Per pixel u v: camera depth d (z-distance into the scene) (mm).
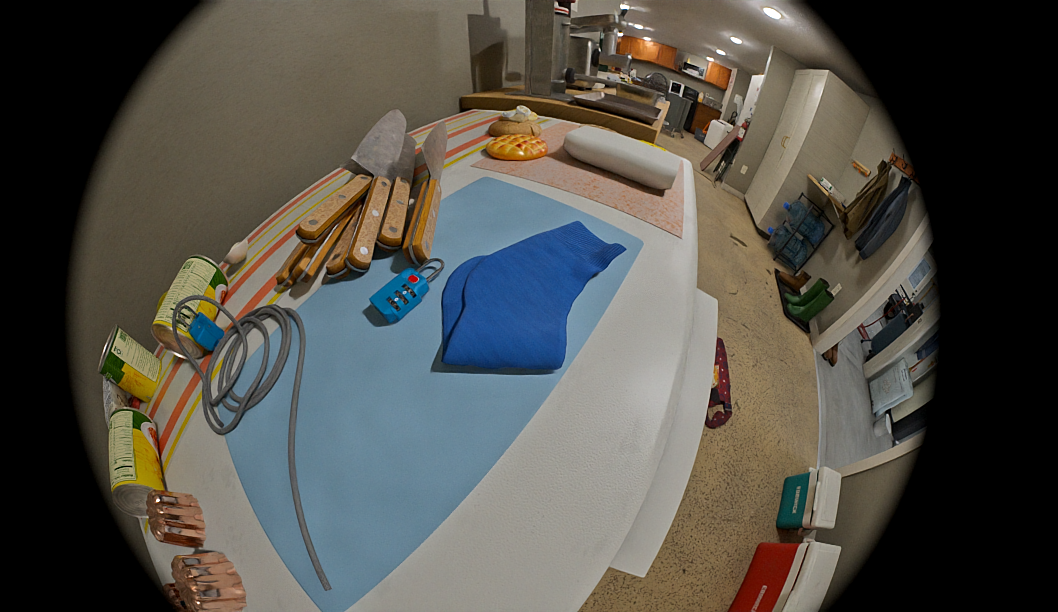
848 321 670
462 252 214
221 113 166
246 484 99
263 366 148
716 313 200
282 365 151
